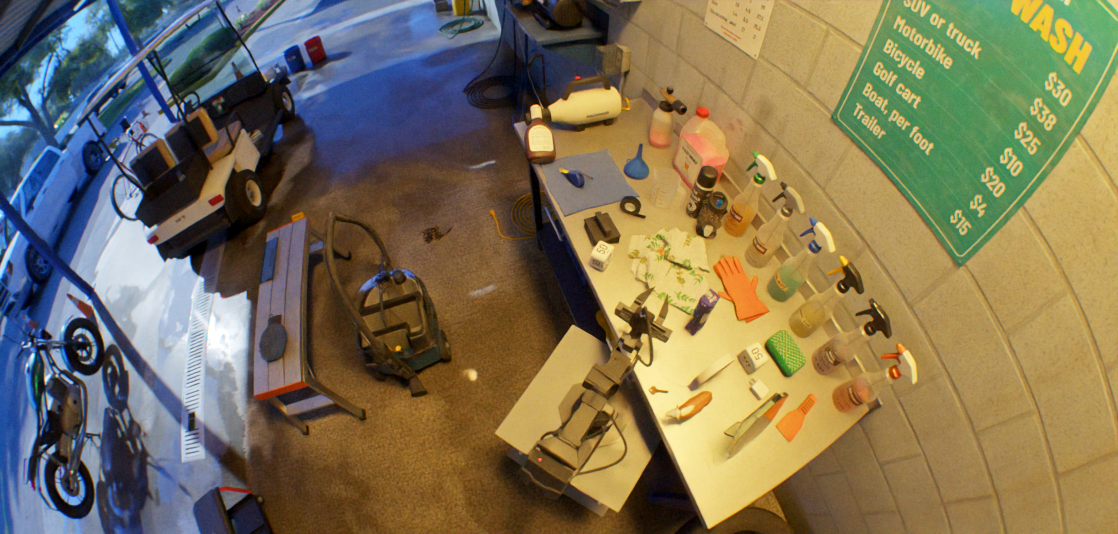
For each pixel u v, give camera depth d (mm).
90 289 1914
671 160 1385
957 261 515
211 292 2032
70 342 1083
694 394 904
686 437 844
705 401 827
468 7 4583
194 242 1929
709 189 1096
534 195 1839
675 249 1143
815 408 863
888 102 577
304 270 1601
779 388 902
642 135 1468
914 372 607
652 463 1421
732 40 973
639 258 1130
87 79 19365
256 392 1219
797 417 845
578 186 1278
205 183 1822
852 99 671
